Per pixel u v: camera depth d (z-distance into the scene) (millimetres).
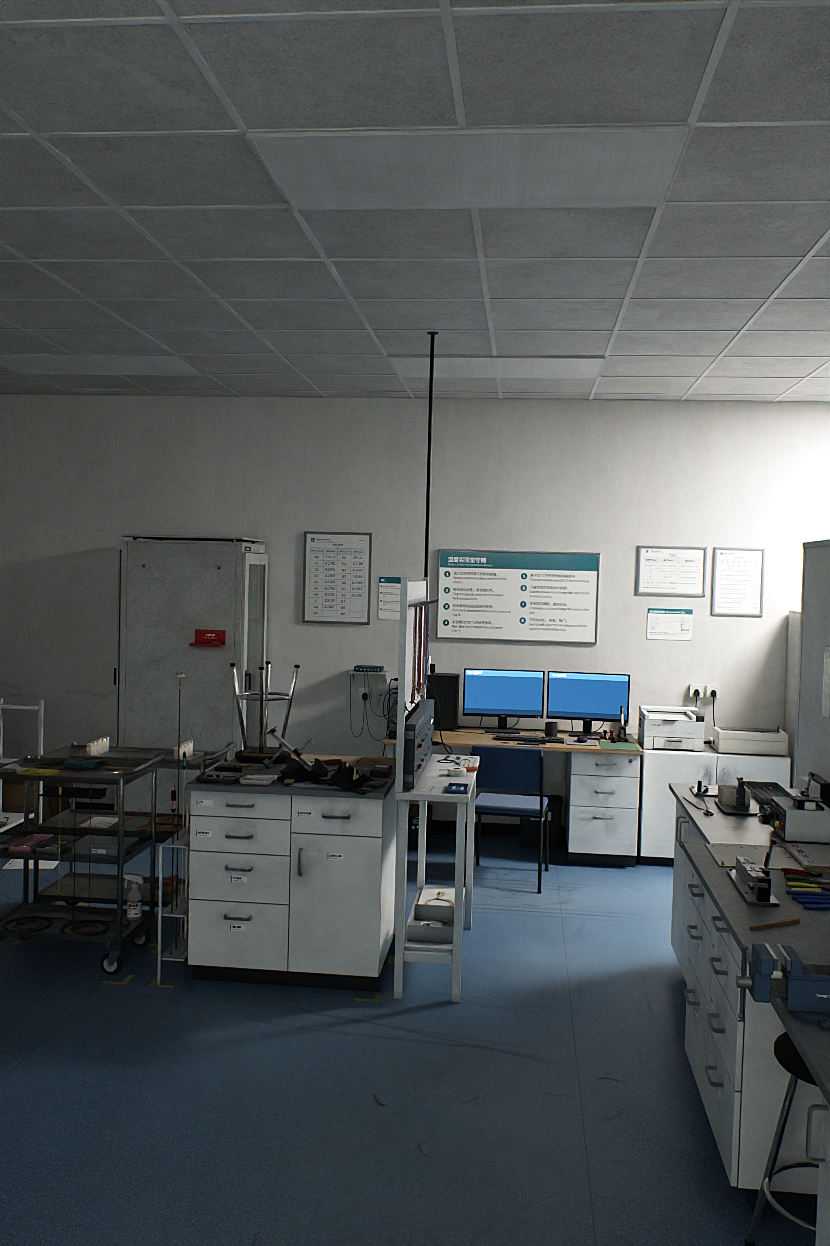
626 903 5963
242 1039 4112
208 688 6928
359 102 2757
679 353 5706
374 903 4525
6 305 5036
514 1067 3938
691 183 3258
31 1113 3517
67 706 7733
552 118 2822
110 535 7646
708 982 3484
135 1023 4230
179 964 4870
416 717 4727
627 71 2549
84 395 7624
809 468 7122
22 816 7024
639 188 3270
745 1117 3023
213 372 6622
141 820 5531
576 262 4107
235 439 7522
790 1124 3011
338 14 2316
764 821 4246
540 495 7315
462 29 2373
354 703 7510
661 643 7270
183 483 7575
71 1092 3664
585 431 7266
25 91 2744
